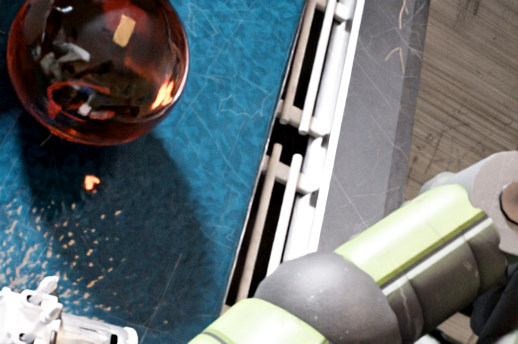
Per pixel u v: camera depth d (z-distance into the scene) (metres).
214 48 0.599
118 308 0.490
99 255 0.498
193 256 0.526
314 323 0.135
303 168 0.653
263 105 0.599
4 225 0.479
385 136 0.684
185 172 0.548
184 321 0.506
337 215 0.630
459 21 2.339
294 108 0.663
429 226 0.146
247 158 0.574
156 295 0.504
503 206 0.150
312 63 0.726
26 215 0.487
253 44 0.618
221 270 0.531
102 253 0.499
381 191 0.659
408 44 0.741
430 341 0.222
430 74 2.198
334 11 0.727
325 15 0.715
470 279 0.146
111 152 0.529
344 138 0.664
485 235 0.147
